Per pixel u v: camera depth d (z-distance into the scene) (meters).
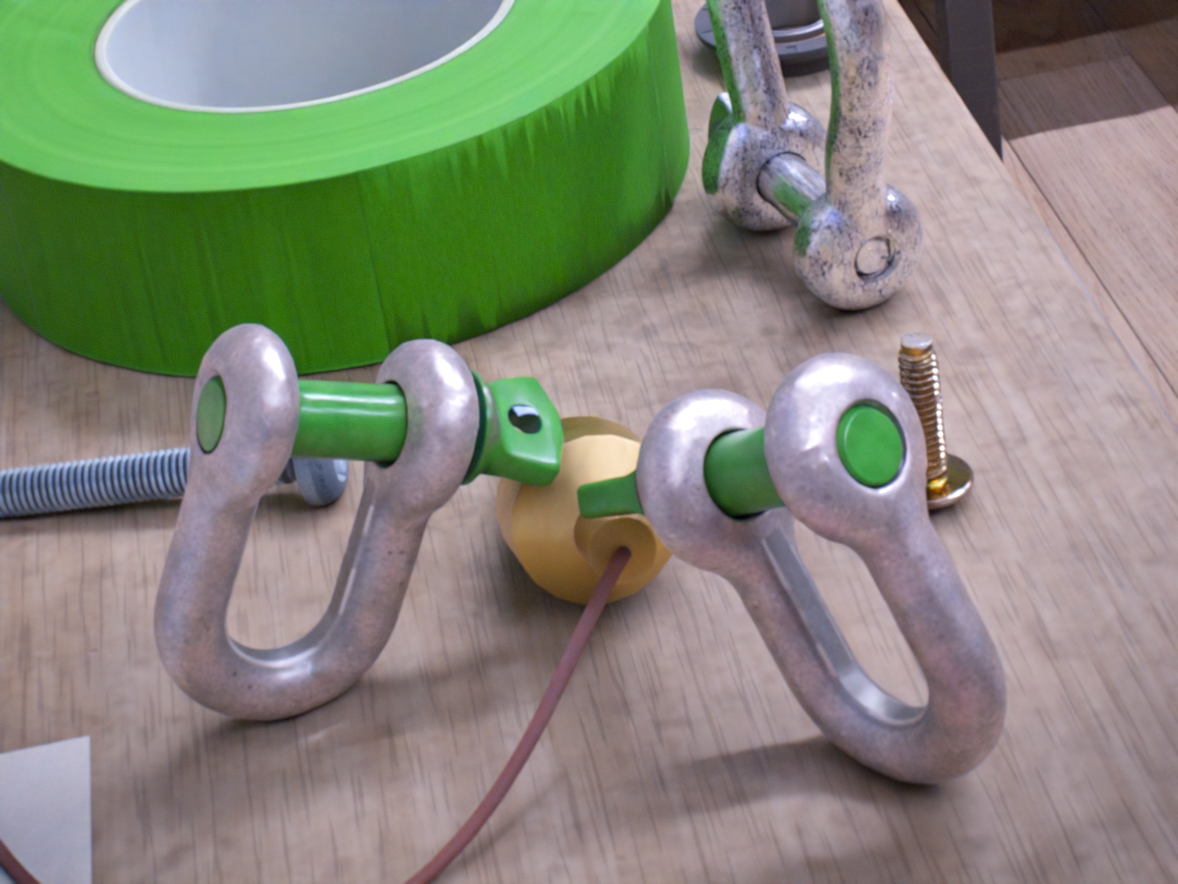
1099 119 2.332
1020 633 0.407
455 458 0.395
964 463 0.439
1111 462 0.441
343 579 0.410
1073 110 2.352
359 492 0.463
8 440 0.492
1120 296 2.090
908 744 0.375
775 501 0.373
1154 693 0.392
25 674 0.432
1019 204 0.515
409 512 0.402
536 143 0.492
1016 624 0.409
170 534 0.460
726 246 0.516
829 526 0.358
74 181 0.490
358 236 0.485
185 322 0.495
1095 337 0.473
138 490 0.462
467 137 0.484
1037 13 2.520
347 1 0.581
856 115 0.463
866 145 0.467
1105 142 2.297
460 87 0.502
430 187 0.485
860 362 0.366
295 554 0.450
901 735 0.377
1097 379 0.462
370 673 0.420
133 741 0.414
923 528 0.363
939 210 0.517
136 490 0.463
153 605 0.443
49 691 0.427
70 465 0.466
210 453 0.392
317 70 0.588
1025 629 0.408
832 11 0.456
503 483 0.427
